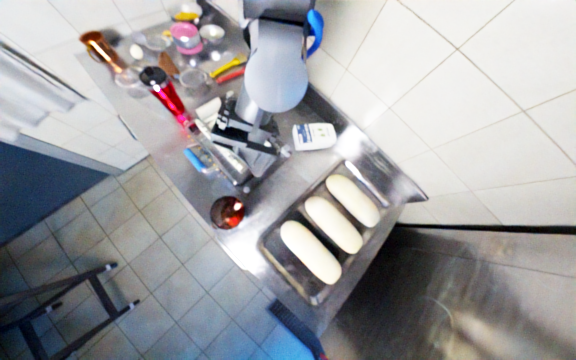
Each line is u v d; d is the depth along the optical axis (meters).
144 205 1.201
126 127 0.606
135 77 0.587
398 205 0.656
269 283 0.480
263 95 0.136
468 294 0.369
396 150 0.567
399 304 0.486
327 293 0.486
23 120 0.564
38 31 0.479
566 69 0.213
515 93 0.270
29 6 0.432
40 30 0.481
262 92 0.134
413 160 0.541
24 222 0.990
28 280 0.905
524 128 0.290
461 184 0.464
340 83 0.550
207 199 0.519
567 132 0.250
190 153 0.484
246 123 0.215
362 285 0.671
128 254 1.081
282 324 1.144
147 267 1.083
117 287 1.007
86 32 0.516
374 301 0.564
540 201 0.339
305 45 0.137
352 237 0.501
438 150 0.454
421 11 0.291
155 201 1.227
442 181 0.507
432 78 0.354
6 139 0.595
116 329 0.936
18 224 0.978
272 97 0.139
